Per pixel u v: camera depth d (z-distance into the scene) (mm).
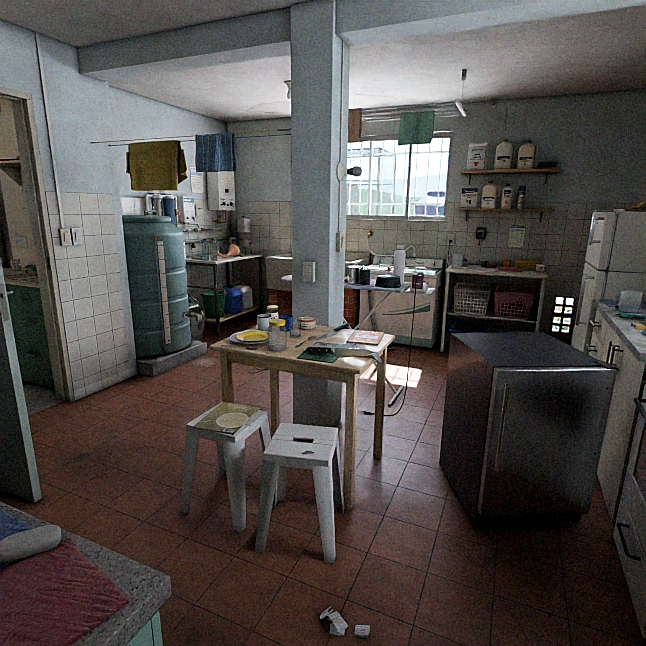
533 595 1637
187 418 2977
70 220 3029
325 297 2569
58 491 2197
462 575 1722
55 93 2840
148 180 3133
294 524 1989
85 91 3029
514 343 2088
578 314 2836
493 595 1634
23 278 3312
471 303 4348
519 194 4149
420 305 4422
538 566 1771
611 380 1773
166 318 3809
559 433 1821
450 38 2690
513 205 4309
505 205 4214
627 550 1556
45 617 568
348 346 2118
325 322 2606
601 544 1893
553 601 1613
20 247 3772
